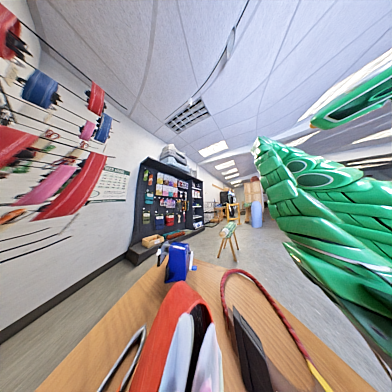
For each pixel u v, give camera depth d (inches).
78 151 24.82
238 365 6.28
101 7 43.46
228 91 59.75
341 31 59.98
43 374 31.56
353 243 5.32
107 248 49.76
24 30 41.99
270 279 38.46
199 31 44.79
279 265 45.29
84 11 44.49
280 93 69.36
